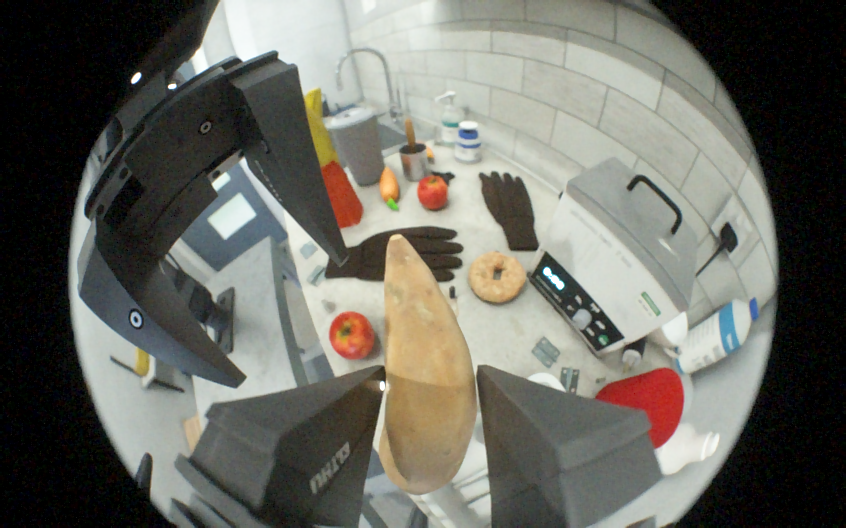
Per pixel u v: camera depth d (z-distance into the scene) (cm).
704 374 13.2
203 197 7.5
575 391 24.4
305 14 43.5
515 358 28.7
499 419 6.3
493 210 41.7
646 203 16.4
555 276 27.7
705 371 13.3
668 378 11.5
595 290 21.9
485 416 8.4
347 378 8.2
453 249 38.3
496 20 24.1
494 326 31.6
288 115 5.8
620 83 16.3
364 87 98.5
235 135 6.8
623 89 16.6
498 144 54.2
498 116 47.2
